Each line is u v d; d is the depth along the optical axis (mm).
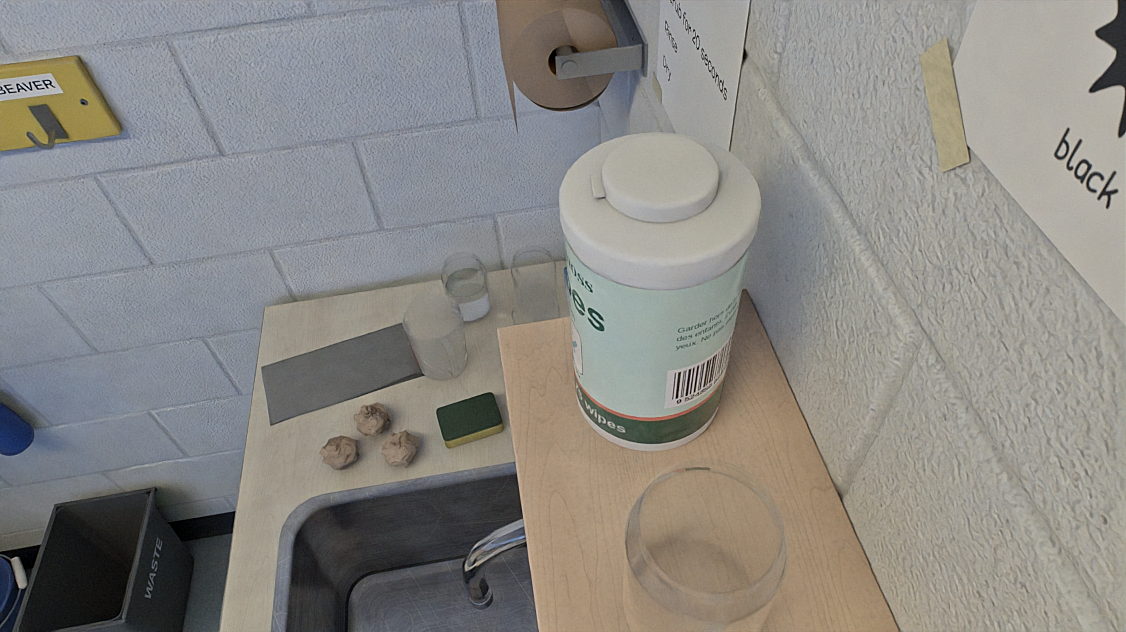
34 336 1350
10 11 932
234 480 1814
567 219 377
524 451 498
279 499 1101
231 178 1168
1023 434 281
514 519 1210
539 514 467
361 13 1010
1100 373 239
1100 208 224
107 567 1843
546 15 779
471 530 1214
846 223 404
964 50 277
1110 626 258
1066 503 264
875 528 422
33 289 1268
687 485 475
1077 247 235
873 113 353
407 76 1088
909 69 317
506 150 1216
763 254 535
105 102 1035
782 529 452
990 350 293
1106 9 212
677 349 408
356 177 1206
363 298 1363
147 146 1102
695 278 367
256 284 1344
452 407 1158
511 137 1199
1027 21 243
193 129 1094
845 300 414
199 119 1084
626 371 428
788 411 507
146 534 1667
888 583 416
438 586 1239
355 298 1365
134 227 1207
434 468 1122
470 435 1135
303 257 1316
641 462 487
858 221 385
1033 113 246
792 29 427
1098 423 243
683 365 420
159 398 1537
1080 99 226
